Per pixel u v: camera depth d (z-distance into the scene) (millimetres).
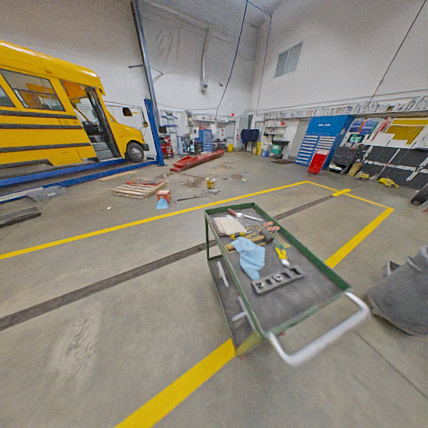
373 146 4792
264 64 7501
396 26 3686
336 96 5273
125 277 1398
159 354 917
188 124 7985
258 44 7453
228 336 1015
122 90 6000
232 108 8905
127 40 5284
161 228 2114
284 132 7692
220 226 831
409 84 3786
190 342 978
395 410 735
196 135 8569
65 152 3286
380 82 4198
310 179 4682
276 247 716
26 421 675
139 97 6407
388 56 3953
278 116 7467
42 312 1098
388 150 4507
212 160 7044
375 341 998
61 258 1568
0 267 1435
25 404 718
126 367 858
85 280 1350
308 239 1988
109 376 822
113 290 1278
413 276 886
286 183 4193
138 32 5293
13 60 2331
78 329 1013
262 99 8293
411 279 894
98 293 1248
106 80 5605
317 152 4990
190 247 1793
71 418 690
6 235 1870
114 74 5621
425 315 847
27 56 2452
